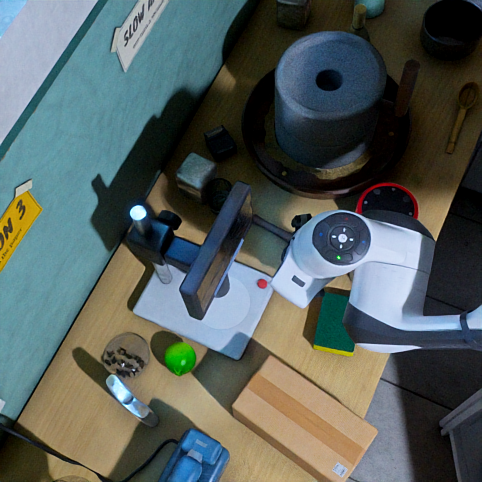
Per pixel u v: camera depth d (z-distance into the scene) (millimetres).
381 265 889
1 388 1134
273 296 1269
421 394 1998
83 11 929
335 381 1195
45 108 933
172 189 1380
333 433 1060
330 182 1329
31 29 841
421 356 2041
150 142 1301
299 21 1476
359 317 892
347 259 850
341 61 1245
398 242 877
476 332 785
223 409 1196
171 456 1119
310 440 1061
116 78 1083
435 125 1375
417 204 1230
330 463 1045
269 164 1359
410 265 882
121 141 1186
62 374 1252
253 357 1227
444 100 1396
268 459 1156
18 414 1233
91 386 1237
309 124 1208
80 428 1209
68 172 1058
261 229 1325
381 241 864
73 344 1272
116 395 1126
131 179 1287
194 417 1196
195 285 934
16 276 1036
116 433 1199
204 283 956
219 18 1380
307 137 1248
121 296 1300
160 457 1175
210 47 1395
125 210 1317
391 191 1244
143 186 1353
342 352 1193
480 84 1402
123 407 1216
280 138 1338
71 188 1087
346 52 1247
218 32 1404
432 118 1382
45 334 1206
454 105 1389
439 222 1292
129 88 1137
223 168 1387
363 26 1412
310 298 998
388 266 885
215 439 1178
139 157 1281
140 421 1203
